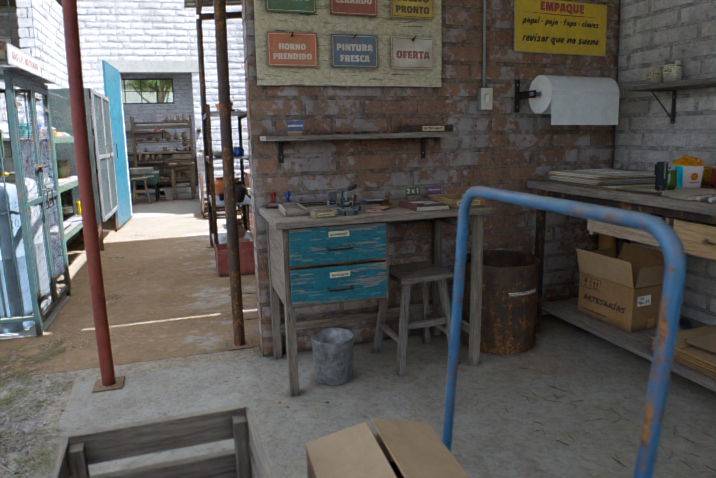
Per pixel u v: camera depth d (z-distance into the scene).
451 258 2.953
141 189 9.893
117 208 6.388
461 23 2.740
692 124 2.649
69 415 2.128
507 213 3.023
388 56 2.628
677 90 2.718
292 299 2.189
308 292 2.206
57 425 2.049
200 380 2.447
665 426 1.950
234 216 2.723
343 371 2.375
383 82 2.642
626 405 2.120
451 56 2.753
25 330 3.102
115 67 7.255
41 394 2.311
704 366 2.020
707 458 1.737
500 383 2.357
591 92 2.767
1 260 2.964
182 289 3.953
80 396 2.292
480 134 2.884
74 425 2.051
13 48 2.901
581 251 2.714
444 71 2.756
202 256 5.058
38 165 3.213
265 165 2.549
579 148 3.107
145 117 12.403
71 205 5.250
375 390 2.324
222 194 4.846
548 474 1.703
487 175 2.936
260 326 2.725
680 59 2.685
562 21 2.920
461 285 1.227
